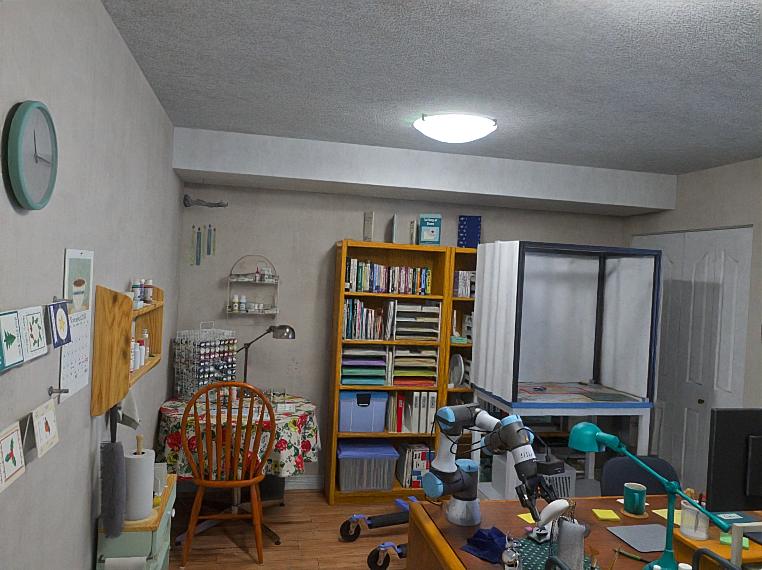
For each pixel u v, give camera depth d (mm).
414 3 1766
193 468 3177
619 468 2589
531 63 2205
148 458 2161
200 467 3165
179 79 2615
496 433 1830
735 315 3701
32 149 1263
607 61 2146
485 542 1889
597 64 2181
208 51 2252
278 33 2044
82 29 1688
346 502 4104
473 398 4299
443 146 3694
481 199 4242
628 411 3605
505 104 2739
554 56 2125
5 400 1279
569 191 4076
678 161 3780
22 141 1209
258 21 1953
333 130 3421
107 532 2033
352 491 4061
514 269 3438
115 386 1983
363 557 3340
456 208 4541
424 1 1749
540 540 1956
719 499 1813
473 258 4553
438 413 2026
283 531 3617
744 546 1793
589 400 3594
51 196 1502
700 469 3913
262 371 4264
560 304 4165
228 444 3159
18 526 1389
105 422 2188
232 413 3406
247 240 4221
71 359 1717
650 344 3639
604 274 4220
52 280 1540
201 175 3778
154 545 2135
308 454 3597
